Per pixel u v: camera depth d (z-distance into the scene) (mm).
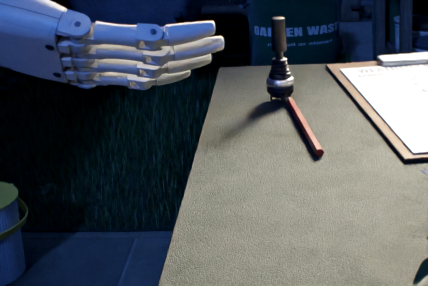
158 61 502
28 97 4150
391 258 515
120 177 3041
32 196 2831
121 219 2689
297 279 498
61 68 517
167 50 497
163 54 496
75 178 2978
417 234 544
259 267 516
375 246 532
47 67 519
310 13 4043
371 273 499
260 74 953
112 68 517
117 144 3390
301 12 4036
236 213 595
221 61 4606
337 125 766
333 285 488
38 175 2960
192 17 3700
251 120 795
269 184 642
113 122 3595
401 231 550
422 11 3893
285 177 654
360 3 5369
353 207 592
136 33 478
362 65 951
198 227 576
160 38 478
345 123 770
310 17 4048
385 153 690
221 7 4669
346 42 4890
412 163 665
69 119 3633
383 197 605
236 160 696
